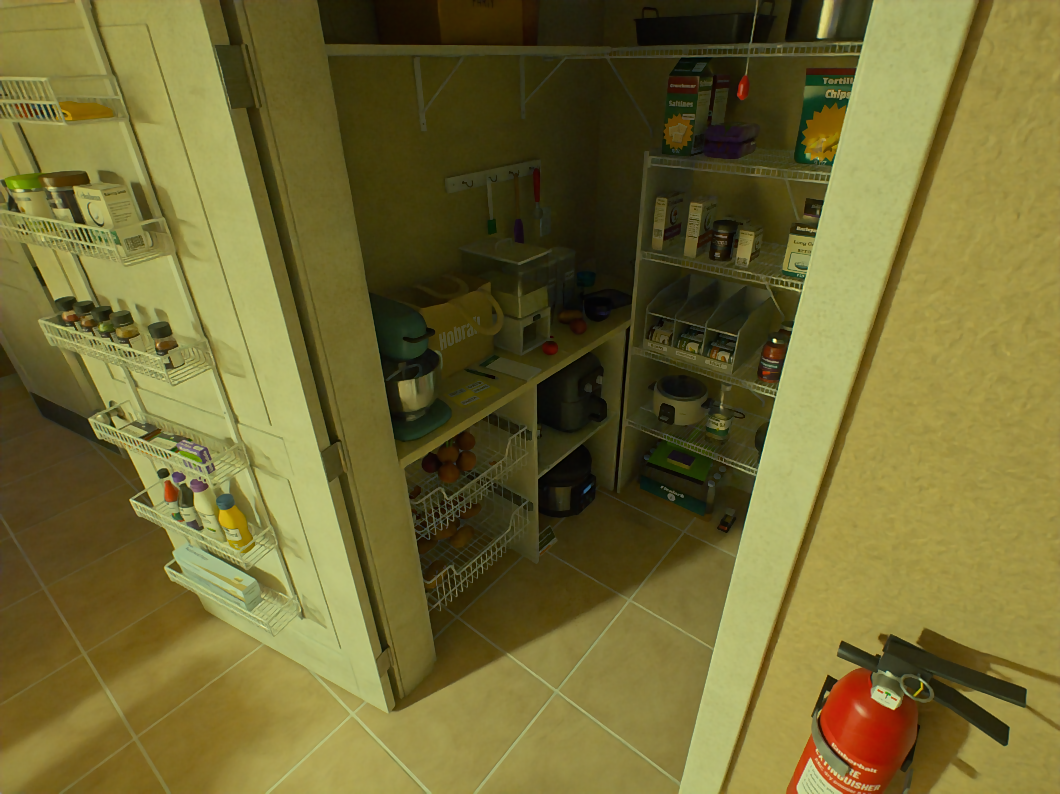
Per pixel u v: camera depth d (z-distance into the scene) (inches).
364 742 69.06
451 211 76.34
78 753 68.35
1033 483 18.88
